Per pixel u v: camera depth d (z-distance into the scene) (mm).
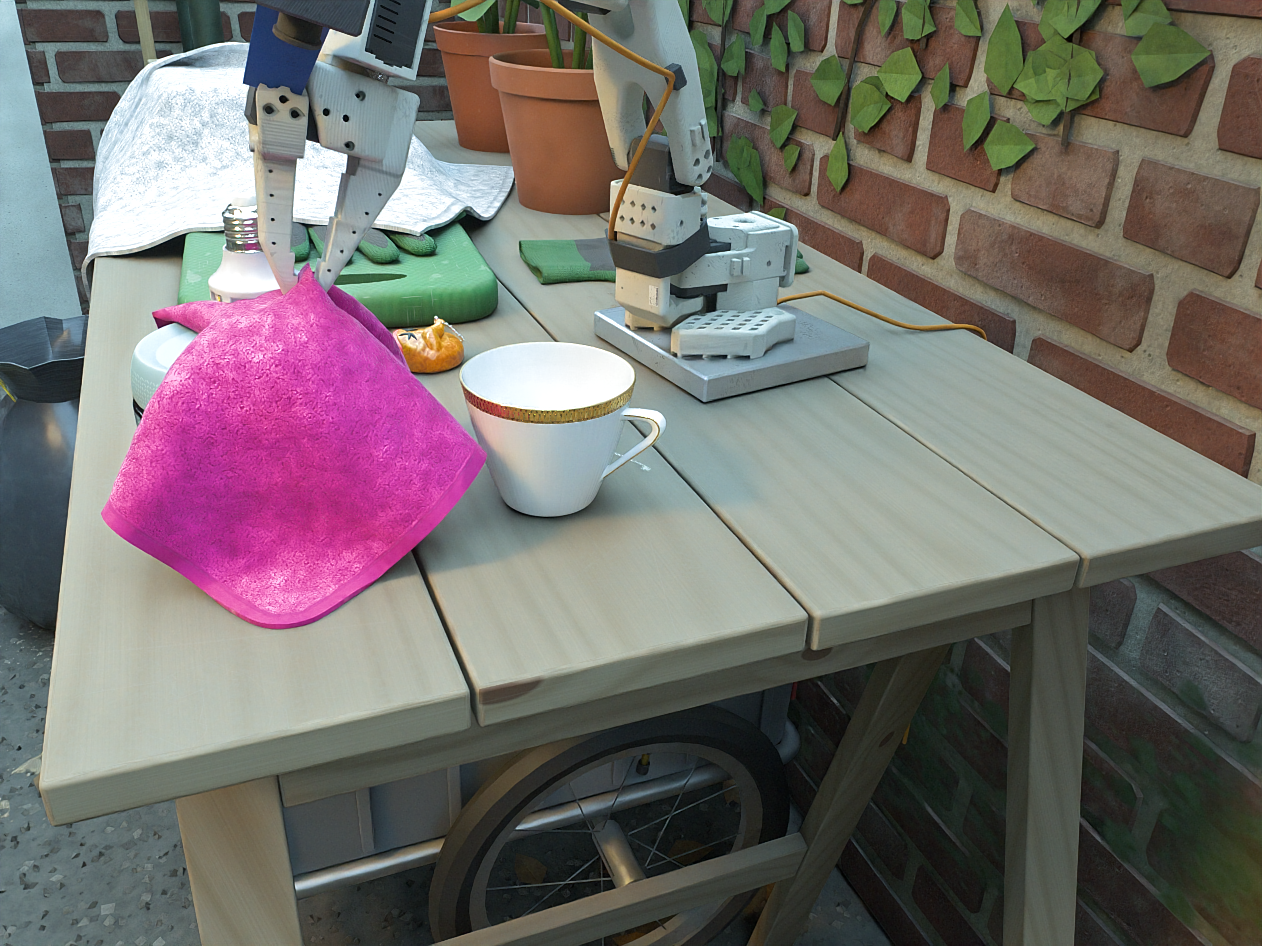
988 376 713
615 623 450
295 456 440
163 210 929
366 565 467
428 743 528
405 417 461
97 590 456
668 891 947
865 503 551
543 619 450
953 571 496
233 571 454
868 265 1049
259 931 512
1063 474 589
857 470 583
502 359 539
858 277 899
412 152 1084
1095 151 768
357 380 450
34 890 1225
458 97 1272
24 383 1486
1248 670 716
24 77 3834
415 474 459
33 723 1468
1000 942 1012
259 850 504
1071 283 808
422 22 437
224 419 429
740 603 466
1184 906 795
